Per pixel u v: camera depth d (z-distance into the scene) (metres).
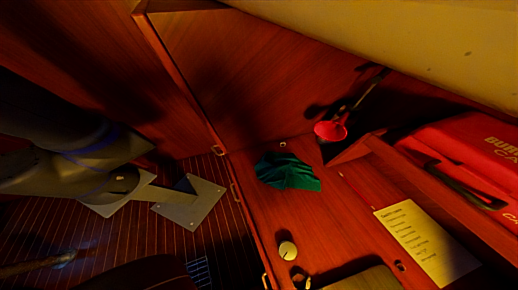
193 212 1.099
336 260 0.350
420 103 0.332
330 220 0.408
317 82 0.364
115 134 0.390
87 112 0.344
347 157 0.458
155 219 1.080
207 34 0.205
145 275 0.087
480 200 0.189
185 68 0.237
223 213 1.103
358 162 0.534
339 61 0.325
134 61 0.596
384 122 0.423
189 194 1.041
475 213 0.201
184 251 0.952
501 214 0.196
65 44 0.493
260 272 0.881
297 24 0.083
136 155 0.487
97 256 0.939
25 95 0.235
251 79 0.296
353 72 0.372
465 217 0.212
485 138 0.209
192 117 0.977
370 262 0.347
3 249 0.968
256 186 0.476
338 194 0.456
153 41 0.195
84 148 0.347
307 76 0.336
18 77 0.233
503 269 0.319
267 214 0.420
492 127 0.224
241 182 0.486
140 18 0.172
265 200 0.446
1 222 1.076
